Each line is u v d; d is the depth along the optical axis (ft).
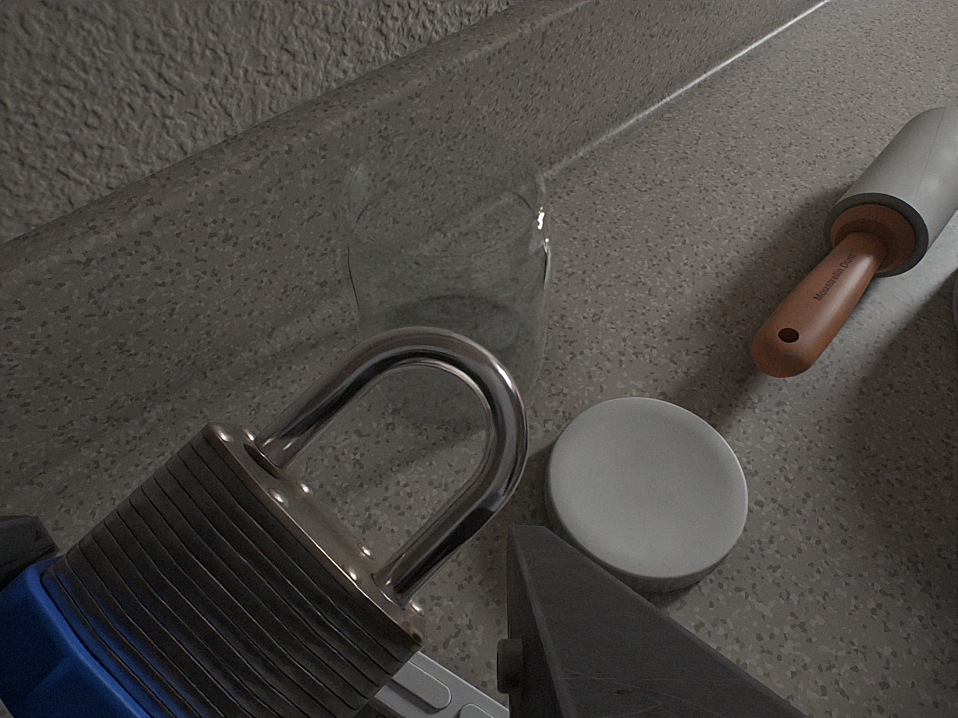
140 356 0.941
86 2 0.698
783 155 1.390
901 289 1.170
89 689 0.304
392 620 0.331
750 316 1.137
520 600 0.265
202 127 0.873
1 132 0.719
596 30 1.188
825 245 1.235
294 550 0.325
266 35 0.855
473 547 0.903
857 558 0.891
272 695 0.319
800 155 1.390
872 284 1.178
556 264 1.211
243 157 0.877
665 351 1.094
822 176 1.350
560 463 0.914
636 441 0.935
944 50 1.622
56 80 0.724
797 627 0.839
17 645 0.308
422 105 1.012
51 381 0.866
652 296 1.164
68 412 0.916
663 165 1.374
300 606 0.323
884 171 1.119
